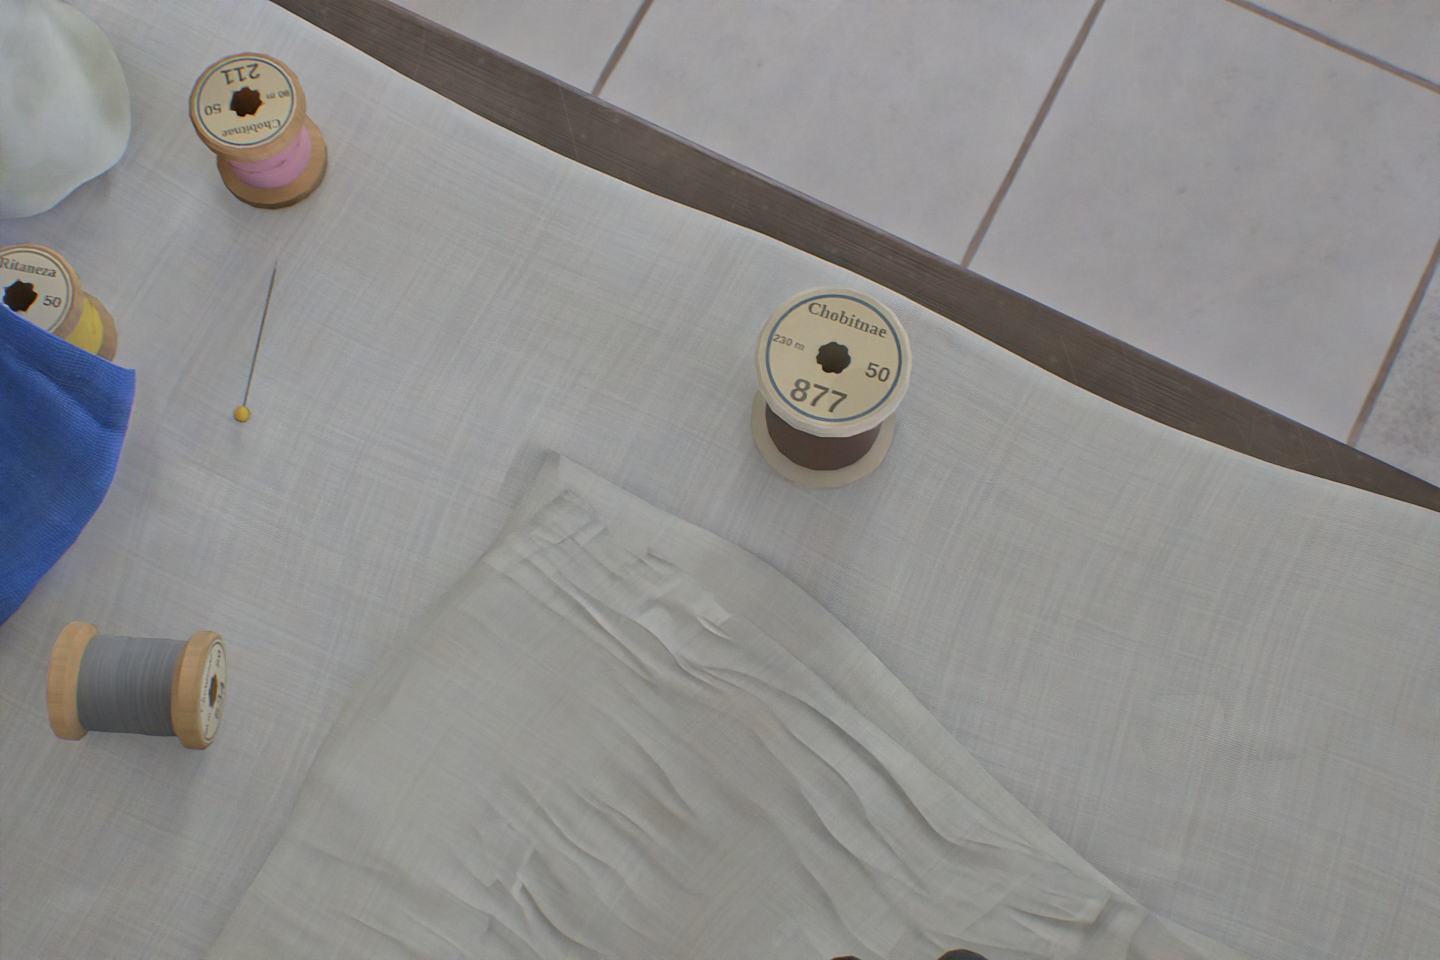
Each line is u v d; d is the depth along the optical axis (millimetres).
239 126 457
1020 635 460
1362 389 1264
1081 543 464
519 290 480
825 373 427
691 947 439
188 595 462
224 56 496
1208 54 1323
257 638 459
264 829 448
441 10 1331
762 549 464
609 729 450
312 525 465
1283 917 444
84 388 441
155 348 477
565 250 483
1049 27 1328
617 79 1318
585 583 457
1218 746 453
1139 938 437
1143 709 455
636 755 449
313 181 482
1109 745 453
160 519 466
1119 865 447
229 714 454
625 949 439
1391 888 445
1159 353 1270
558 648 454
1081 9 1331
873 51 1323
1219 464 469
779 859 444
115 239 484
